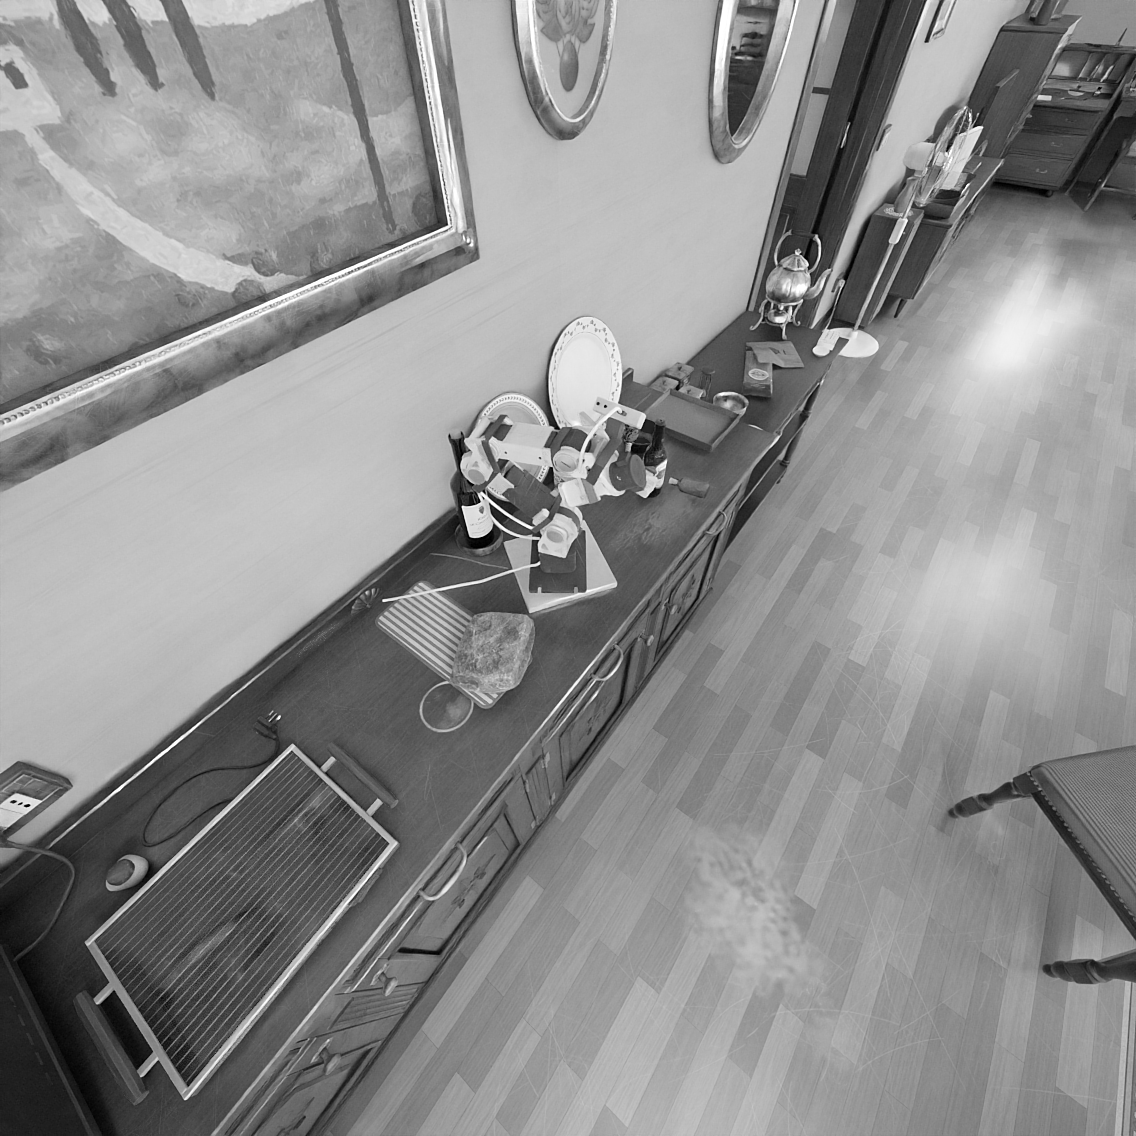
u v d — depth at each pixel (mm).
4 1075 585
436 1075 1298
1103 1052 1300
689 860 1585
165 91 521
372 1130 1240
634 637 1353
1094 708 1861
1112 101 4583
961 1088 1265
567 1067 1302
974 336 3517
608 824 1652
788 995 1381
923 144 2655
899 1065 1293
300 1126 1016
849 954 1433
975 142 3434
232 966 698
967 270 4171
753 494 2412
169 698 862
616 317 1424
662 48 1072
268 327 677
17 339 520
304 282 705
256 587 897
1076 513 2466
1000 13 3560
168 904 745
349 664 1024
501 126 855
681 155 1308
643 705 1902
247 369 700
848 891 1526
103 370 571
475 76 780
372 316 830
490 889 1371
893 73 2381
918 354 3387
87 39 467
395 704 969
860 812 1660
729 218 1696
